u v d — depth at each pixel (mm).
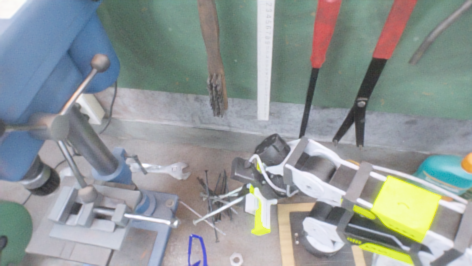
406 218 432
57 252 542
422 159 804
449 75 535
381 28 485
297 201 837
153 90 722
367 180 488
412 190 456
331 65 565
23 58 326
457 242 395
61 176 819
